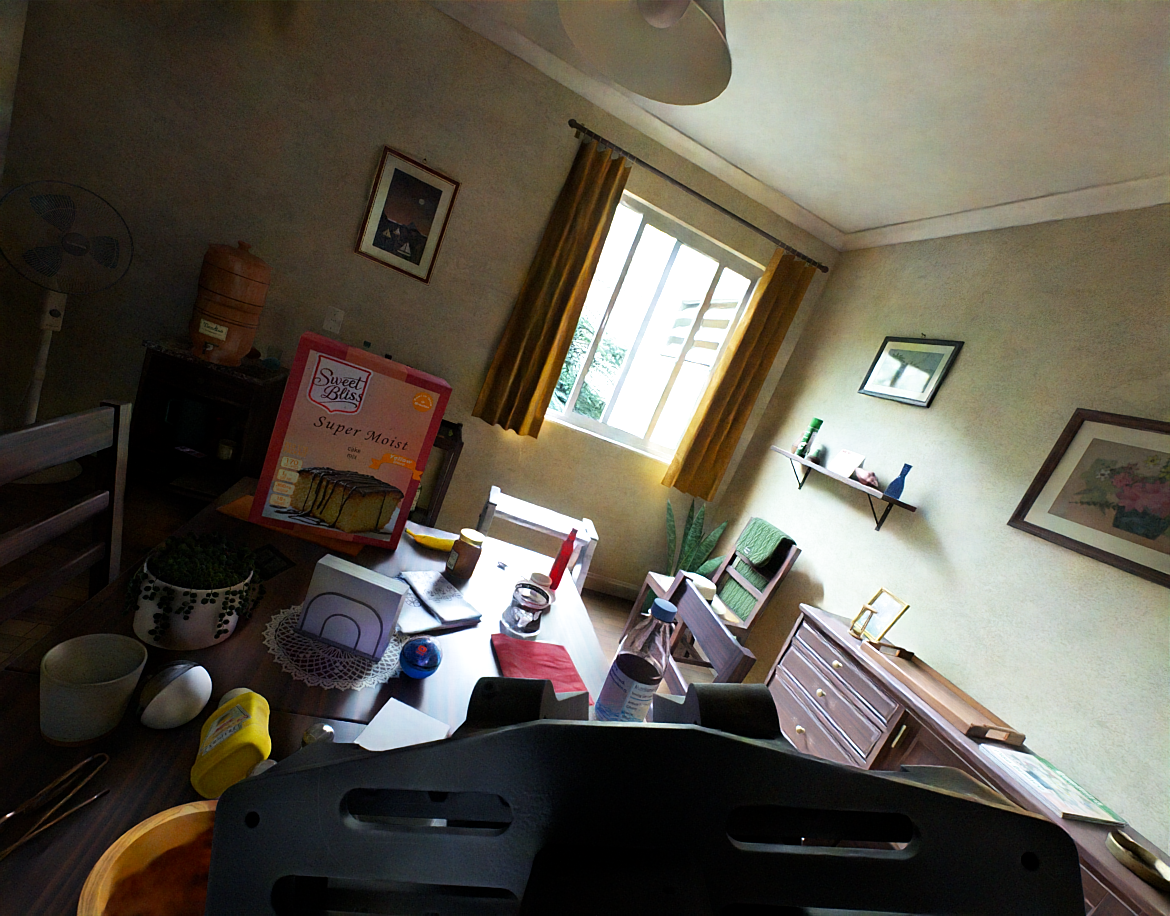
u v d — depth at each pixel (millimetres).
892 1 1472
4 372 2385
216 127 2294
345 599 842
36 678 610
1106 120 1564
